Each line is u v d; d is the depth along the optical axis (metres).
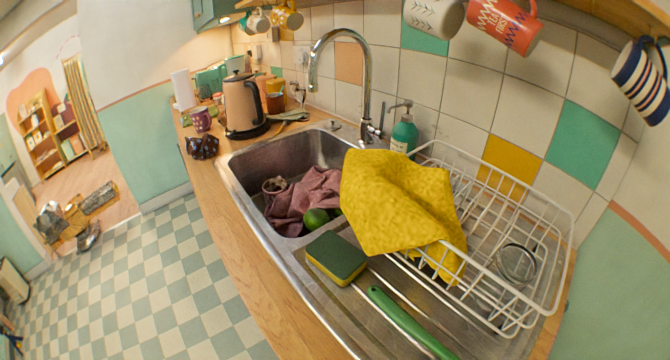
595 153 0.288
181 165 1.860
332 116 0.964
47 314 0.680
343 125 0.882
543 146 0.394
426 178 0.408
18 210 0.734
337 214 0.684
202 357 0.913
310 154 0.916
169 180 1.835
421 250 0.354
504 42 0.251
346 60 0.783
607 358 0.238
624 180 0.237
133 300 1.098
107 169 2.487
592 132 0.281
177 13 1.210
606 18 0.137
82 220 1.305
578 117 0.300
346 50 0.760
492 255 0.408
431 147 0.665
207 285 1.284
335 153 0.847
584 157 0.314
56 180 2.348
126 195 1.997
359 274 0.399
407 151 0.623
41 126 2.026
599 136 0.269
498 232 0.454
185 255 1.456
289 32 0.973
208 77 1.231
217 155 0.736
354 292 0.371
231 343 1.007
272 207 0.692
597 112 0.256
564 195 0.380
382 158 0.404
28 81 1.342
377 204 0.336
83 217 1.309
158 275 1.293
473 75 0.470
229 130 0.816
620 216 0.256
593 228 0.328
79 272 1.138
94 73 0.980
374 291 0.369
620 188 0.249
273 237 0.460
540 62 0.325
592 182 0.309
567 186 0.368
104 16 0.808
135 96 1.318
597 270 0.323
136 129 1.439
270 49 1.178
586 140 0.299
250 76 0.735
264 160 0.801
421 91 0.610
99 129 2.689
